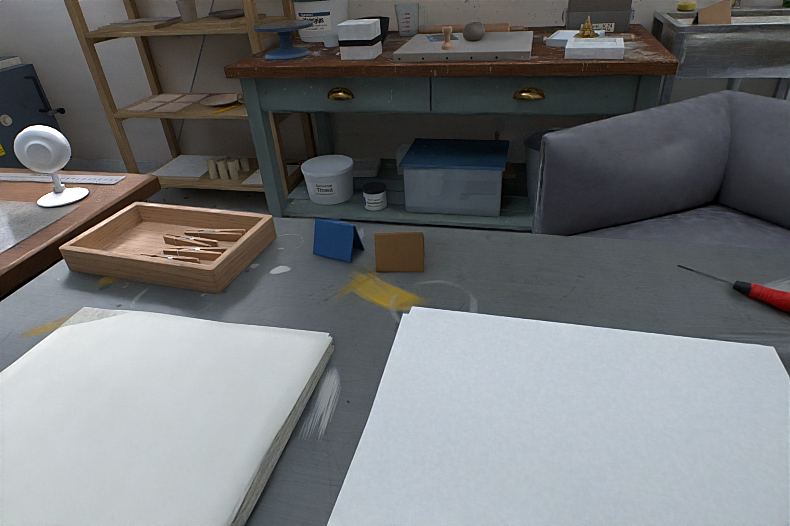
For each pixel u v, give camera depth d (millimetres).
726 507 287
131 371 396
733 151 1363
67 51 2790
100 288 531
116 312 468
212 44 2569
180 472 314
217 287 506
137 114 2427
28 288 540
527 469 315
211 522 286
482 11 2196
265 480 321
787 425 331
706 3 1992
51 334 444
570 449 325
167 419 351
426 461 324
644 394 360
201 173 2640
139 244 598
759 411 341
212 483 307
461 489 306
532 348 407
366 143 2659
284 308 482
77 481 314
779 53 1664
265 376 383
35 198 750
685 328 425
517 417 349
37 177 820
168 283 524
